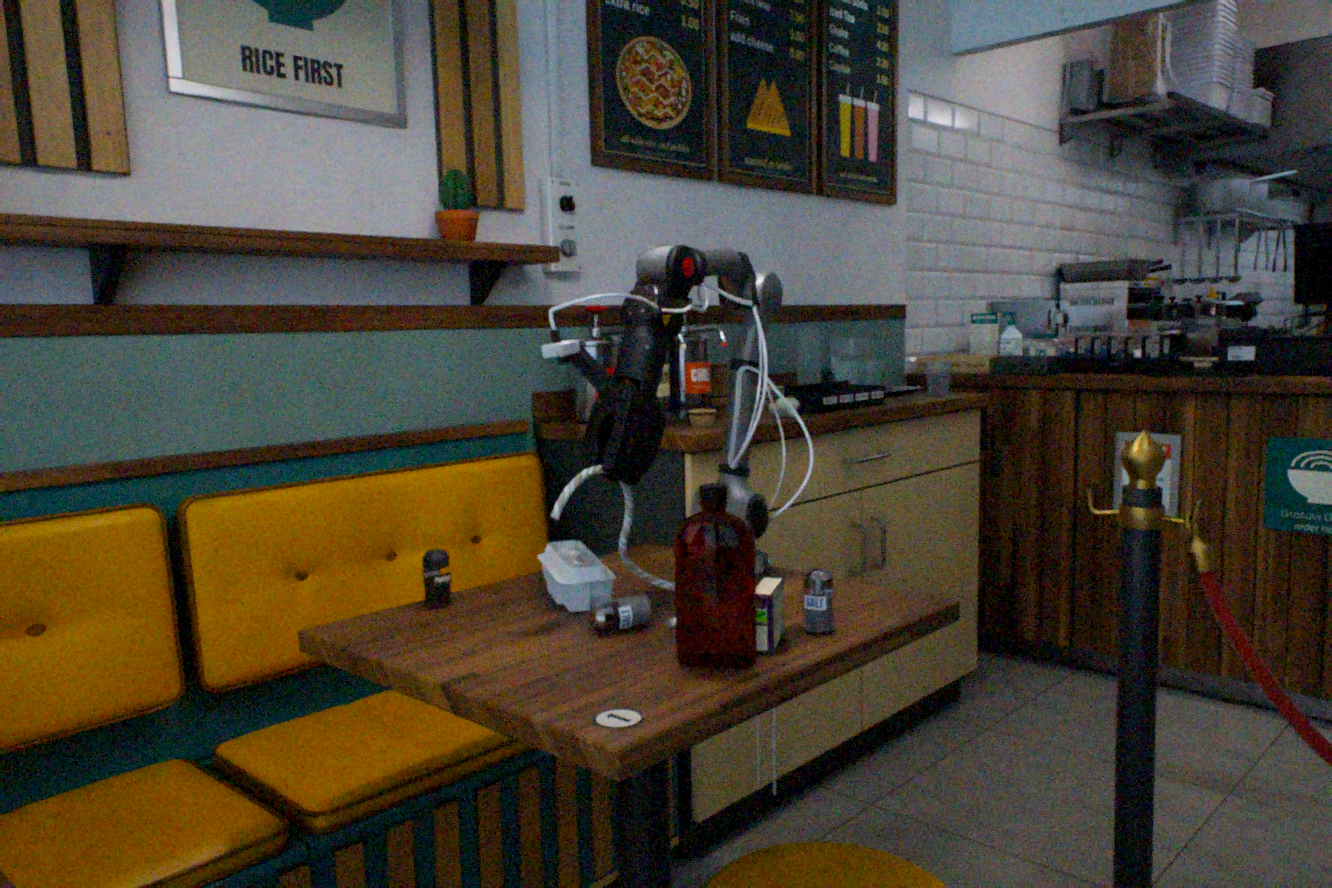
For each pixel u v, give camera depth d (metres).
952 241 3.766
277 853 1.451
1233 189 5.353
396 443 2.052
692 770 2.139
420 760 1.641
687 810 2.158
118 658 1.616
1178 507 3.040
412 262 2.106
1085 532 3.235
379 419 2.073
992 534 3.423
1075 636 3.292
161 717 1.724
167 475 1.745
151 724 1.713
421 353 2.135
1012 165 4.080
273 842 1.443
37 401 1.631
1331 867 2.133
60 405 1.655
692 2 2.647
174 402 1.781
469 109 2.173
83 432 1.681
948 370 3.486
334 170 1.969
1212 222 5.983
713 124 2.723
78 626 1.585
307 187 1.932
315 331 1.961
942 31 3.605
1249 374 2.997
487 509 2.134
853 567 2.520
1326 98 4.785
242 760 1.678
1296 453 2.820
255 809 1.493
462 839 1.698
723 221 2.813
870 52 3.262
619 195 2.520
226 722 1.801
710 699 1.090
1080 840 2.248
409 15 2.067
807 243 3.106
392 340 2.083
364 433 2.051
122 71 1.691
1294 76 4.860
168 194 1.753
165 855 1.366
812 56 3.023
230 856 1.399
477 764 1.692
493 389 2.277
